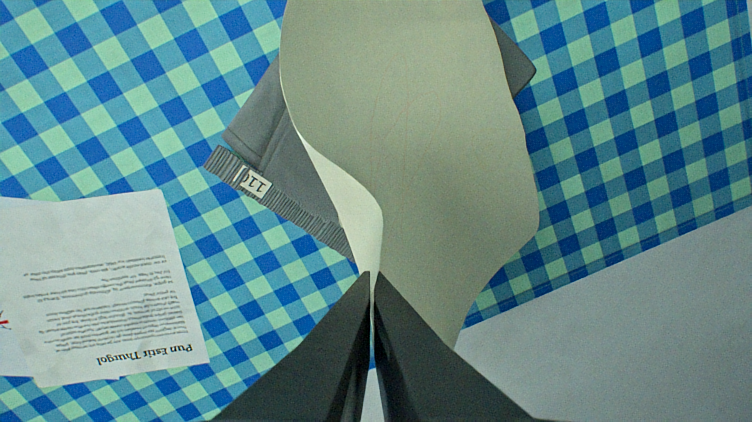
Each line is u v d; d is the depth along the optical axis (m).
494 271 0.311
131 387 0.343
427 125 0.228
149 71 0.270
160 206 0.297
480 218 0.279
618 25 0.286
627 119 0.308
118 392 0.343
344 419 0.084
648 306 0.364
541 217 0.327
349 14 0.183
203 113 0.280
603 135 0.310
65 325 0.319
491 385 0.077
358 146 0.191
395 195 0.218
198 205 0.300
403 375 0.080
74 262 0.304
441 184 0.250
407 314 0.101
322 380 0.079
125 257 0.306
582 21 0.283
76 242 0.299
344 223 0.137
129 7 0.257
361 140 0.194
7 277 0.303
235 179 0.279
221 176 0.278
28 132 0.275
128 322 0.323
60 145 0.279
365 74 0.194
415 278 0.238
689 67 0.300
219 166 0.277
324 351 0.087
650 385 0.393
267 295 0.327
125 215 0.297
